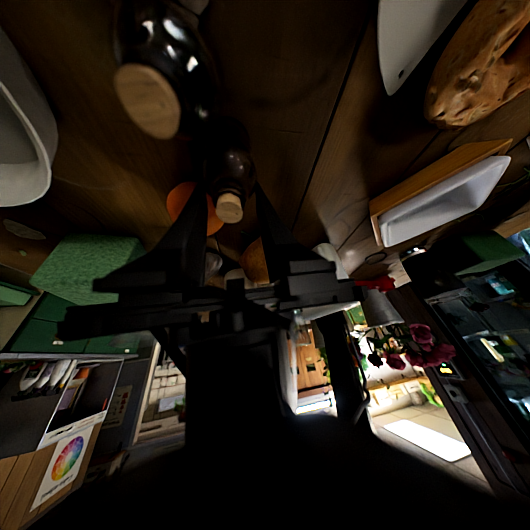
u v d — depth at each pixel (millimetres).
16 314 967
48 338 1057
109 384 1689
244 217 212
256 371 59
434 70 109
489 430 1362
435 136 158
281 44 96
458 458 2025
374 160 169
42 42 84
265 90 112
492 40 88
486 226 333
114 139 123
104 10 79
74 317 72
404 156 170
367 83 117
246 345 61
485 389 1345
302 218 230
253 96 114
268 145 142
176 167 146
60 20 80
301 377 3681
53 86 97
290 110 123
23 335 939
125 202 169
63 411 1451
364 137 148
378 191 207
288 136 138
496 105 116
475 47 91
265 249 118
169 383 6423
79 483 1688
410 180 185
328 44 99
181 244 79
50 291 165
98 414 1491
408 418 3130
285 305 95
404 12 89
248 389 52
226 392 51
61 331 70
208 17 85
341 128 139
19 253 208
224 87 108
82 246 181
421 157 174
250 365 59
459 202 200
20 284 1065
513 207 286
